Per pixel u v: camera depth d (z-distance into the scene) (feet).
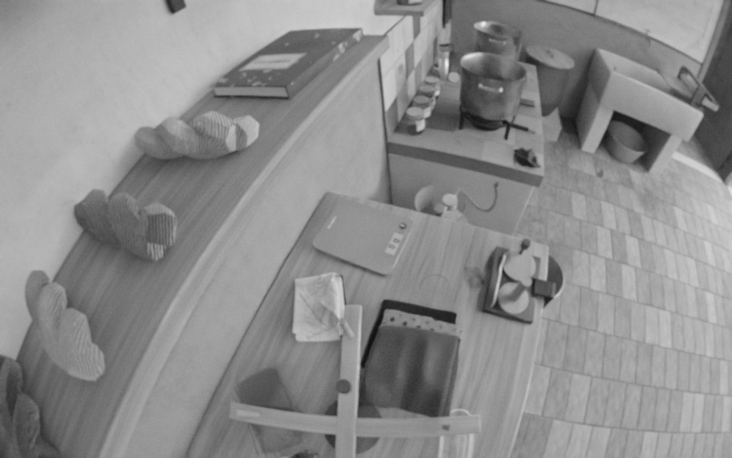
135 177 0.970
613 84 4.527
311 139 2.381
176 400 1.510
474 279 2.176
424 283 2.212
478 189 4.145
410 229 2.429
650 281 4.212
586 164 6.079
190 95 1.211
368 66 1.299
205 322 1.710
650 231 4.802
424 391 1.702
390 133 4.079
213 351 1.824
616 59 4.996
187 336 1.569
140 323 0.604
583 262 4.719
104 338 0.584
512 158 3.669
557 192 5.696
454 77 4.835
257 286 2.191
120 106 0.885
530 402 3.603
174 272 0.681
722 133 4.886
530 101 4.436
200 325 1.669
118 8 0.676
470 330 1.963
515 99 3.401
